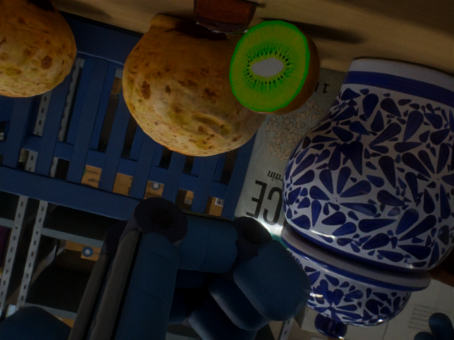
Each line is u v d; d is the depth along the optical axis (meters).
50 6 0.469
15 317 0.131
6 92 0.449
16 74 0.428
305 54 0.267
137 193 0.575
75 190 0.568
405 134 0.294
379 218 0.285
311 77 0.270
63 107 0.556
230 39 0.355
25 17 0.417
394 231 0.285
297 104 0.278
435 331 0.342
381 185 0.284
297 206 0.320
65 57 0.453
